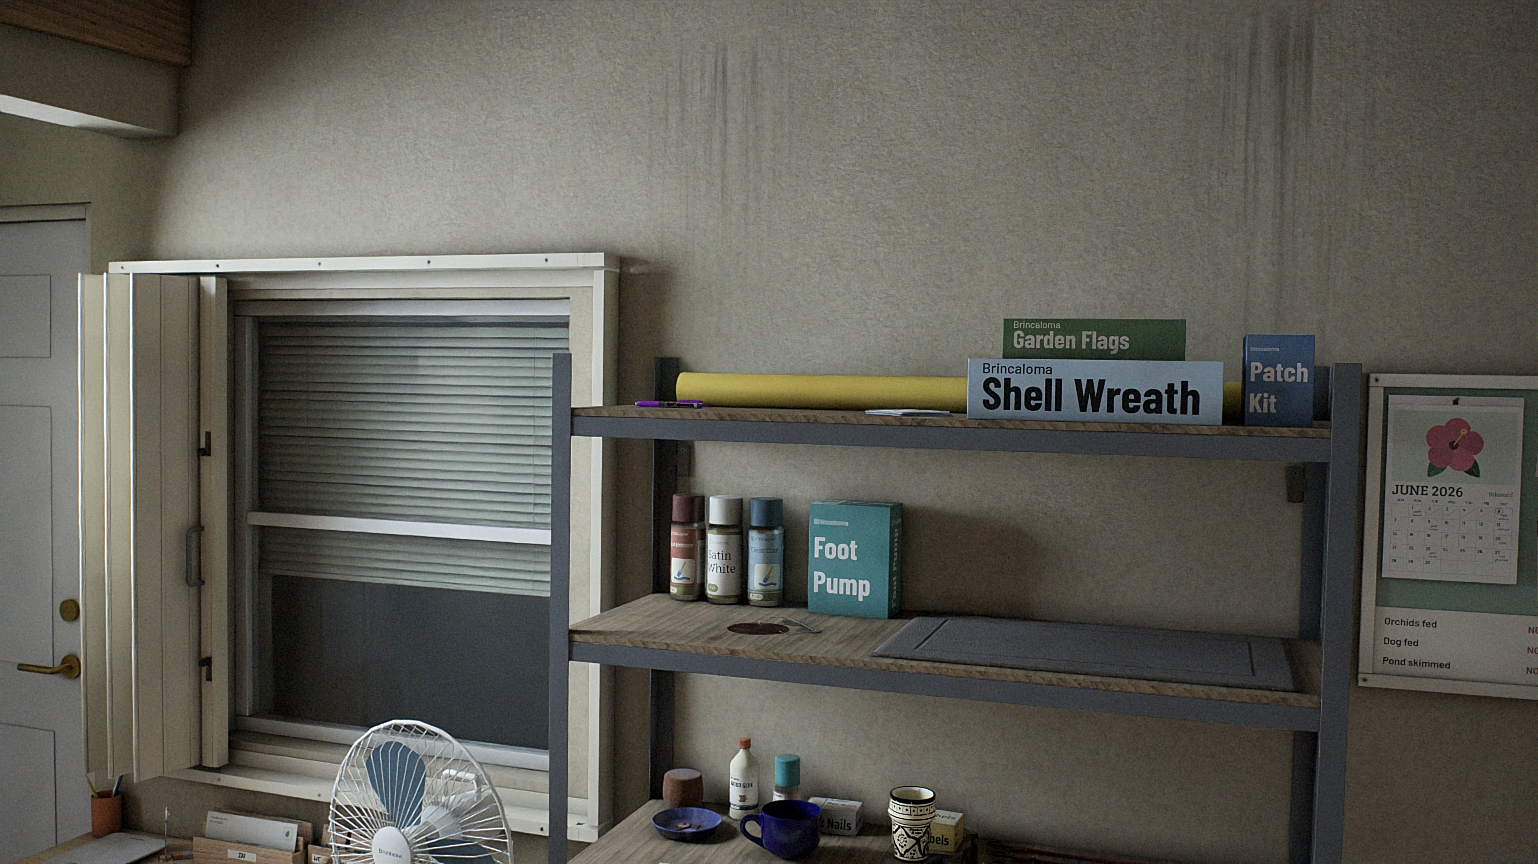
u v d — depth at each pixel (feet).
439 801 7.445
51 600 10.242
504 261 8.395
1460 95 6.771
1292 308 7.080
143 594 8.939
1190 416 5.955
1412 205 6.866
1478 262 6.772
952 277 7.687
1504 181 6.718
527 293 8.614
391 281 8.941
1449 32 6.777
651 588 8.253
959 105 7.638
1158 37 7.259
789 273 8.016
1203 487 7.265
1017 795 7.665
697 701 8.314
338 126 9.057
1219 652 6.635
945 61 7.656
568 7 8.446
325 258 8.848
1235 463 7.205
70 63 8.580
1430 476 6.825
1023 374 6.197
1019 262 7.556
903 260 7.780
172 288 9.059
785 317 8.034
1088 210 7.418
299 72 9.150
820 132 7.920
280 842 9.108
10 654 10.409
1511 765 6.798
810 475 8.016
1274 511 7.146
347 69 9.018
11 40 8.139
